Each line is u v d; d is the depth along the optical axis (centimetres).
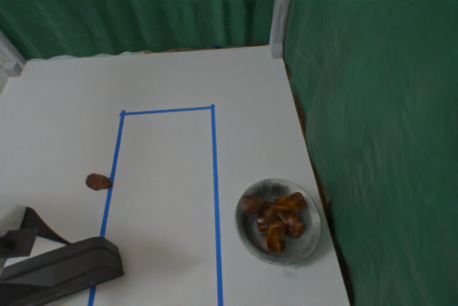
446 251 34.5
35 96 96.8
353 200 57.4
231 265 65.3
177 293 62.7
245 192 67.5
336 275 63.5
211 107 91.7
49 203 75.3
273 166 79.0
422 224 38.8
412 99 38.9
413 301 40.6
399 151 41.1
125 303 62.0
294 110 89.8
